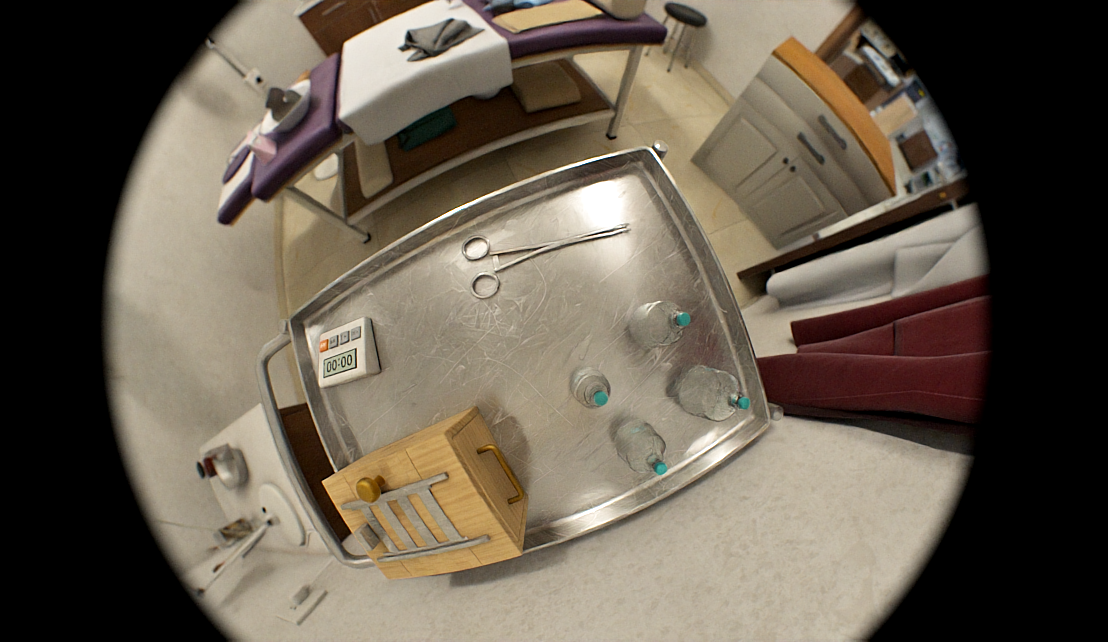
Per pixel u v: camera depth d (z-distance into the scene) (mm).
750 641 59
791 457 197
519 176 1136
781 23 457
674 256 278
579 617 144
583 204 282
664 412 265
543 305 273
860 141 359
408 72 444
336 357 243
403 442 215
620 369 269
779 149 695
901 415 96
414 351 269
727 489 221
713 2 669
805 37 410
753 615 77
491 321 272
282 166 447
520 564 242
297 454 378
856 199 521
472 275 276
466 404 266
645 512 259
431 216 1121
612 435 263
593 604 155
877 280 320
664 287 275
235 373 638
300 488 208
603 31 485
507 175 1137
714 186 1143
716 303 273
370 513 163
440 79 496
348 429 262
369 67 459
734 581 114
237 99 561
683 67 1233
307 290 1096
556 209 282
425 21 480
